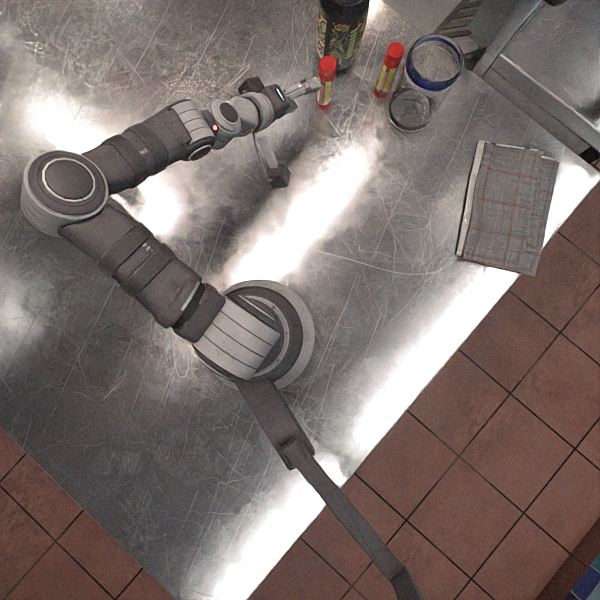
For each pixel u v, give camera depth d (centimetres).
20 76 70.0
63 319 65.6
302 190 67.4
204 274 66.1
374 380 64.1
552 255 156.5
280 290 61.0
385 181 67.4
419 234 66.4
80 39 70.5
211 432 63.6
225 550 61.8
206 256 66.4
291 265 66.1
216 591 61.2
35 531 148.3
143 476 63.0
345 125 68.4
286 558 146.4
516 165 66.5
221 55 69.9
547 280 155.5
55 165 31.0
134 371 64.7
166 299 34.7
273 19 70.5
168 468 63.1
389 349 64.6
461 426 150.4
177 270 35.7
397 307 65.3
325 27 59.9
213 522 62.2
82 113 69.2
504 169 66.5
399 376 64.1
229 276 66.1
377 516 147.5
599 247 156.6
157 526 62.3
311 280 65.8
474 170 66.6
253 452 63.2
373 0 70.7
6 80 69.9
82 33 70.6
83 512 148.8
